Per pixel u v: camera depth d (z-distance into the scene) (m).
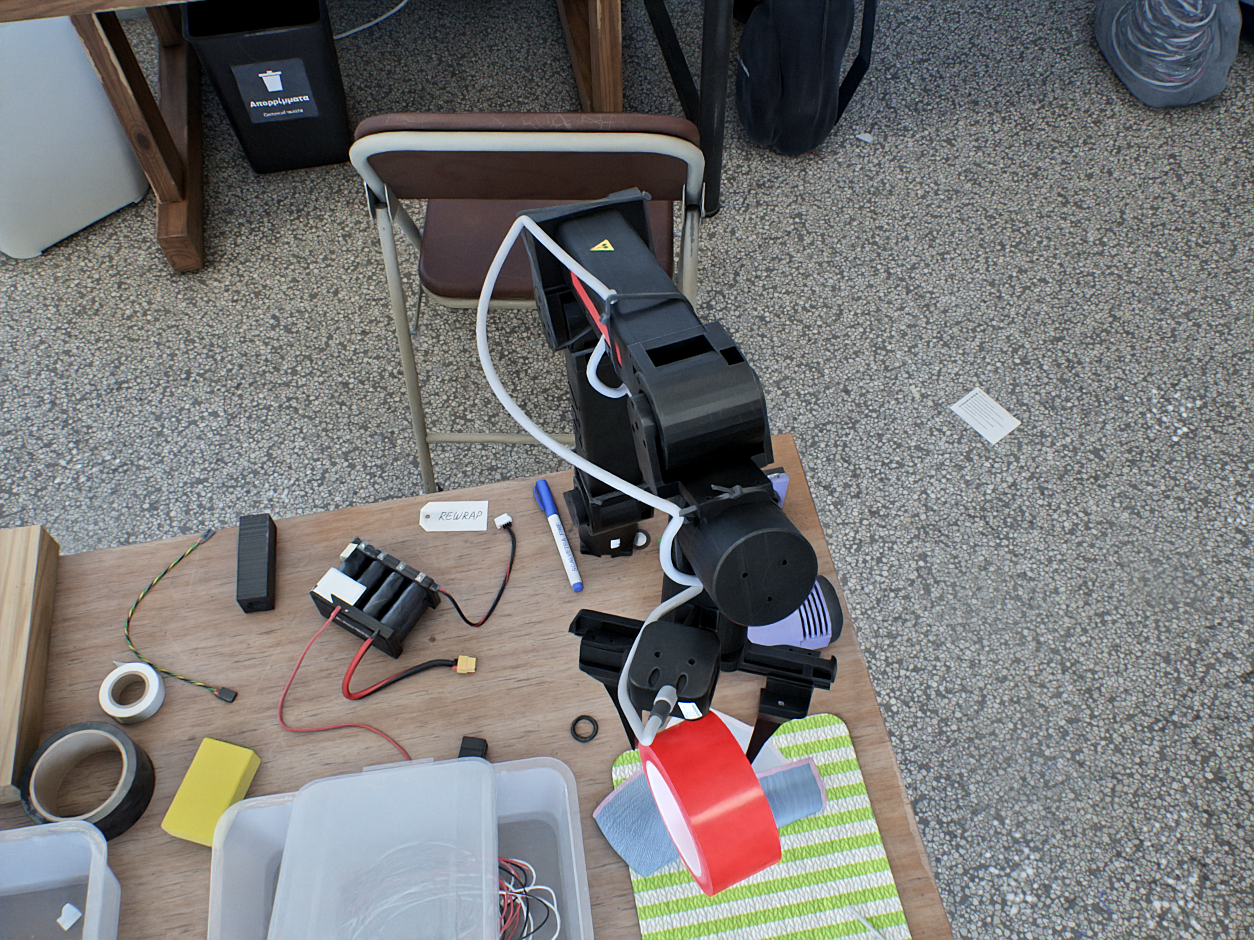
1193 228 2.409
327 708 1.141
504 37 2.740
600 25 2.157
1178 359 2.239
